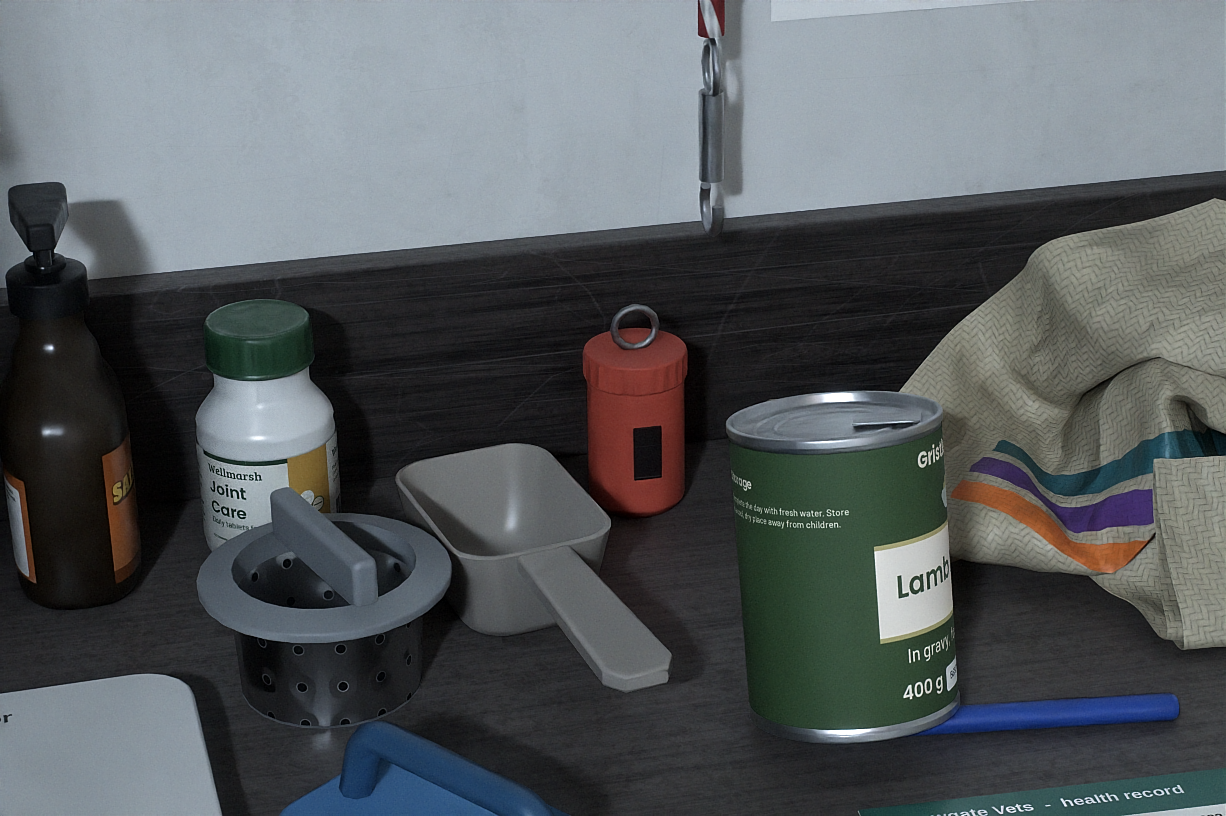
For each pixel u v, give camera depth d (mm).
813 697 897
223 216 1078
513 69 1080
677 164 1115
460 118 1084
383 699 944
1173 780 901
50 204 969
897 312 1149
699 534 1074
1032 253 1062
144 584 1042
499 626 990
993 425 1081
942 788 900
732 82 1105
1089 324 1037
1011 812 885
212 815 859
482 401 1120
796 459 878
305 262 1088
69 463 991
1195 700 950
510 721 944
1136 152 1164
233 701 959
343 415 1108
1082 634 995
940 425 902
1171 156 1169
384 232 1097
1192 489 996
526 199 1106
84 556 1009
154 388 1083
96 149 1054
